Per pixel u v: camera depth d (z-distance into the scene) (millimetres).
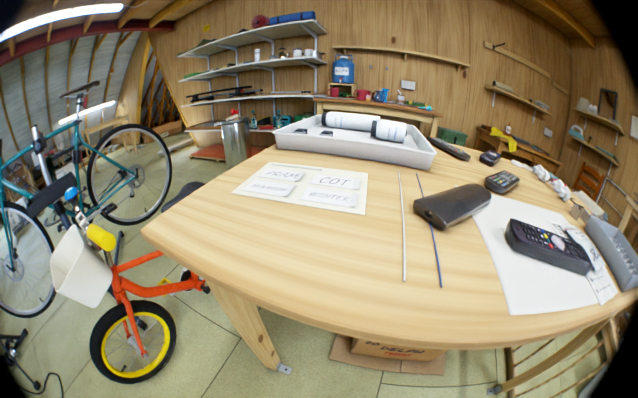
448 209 198
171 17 1910
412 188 286
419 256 167
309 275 154
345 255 173
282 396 481
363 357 611
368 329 112
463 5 994
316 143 405
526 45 825
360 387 505
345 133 582
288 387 516
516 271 126
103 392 228
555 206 226
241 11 1838
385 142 508
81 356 306
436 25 1282
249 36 1727
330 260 168
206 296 856
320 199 253
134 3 1009
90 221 743
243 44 2048
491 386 321
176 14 1872
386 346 528
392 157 363
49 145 2092
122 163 2836
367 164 368
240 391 480
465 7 997
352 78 1782
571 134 759
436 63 1512
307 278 152
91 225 223
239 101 2541
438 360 532
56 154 1522
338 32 1711
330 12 1602
